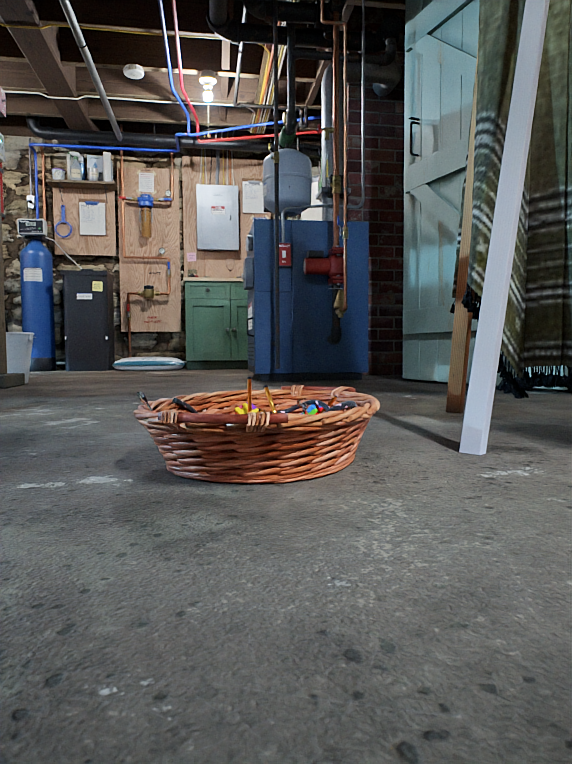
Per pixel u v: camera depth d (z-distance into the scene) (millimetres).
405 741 224
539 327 1066
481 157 1085
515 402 1642
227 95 4069
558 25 1021
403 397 1836
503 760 213
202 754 217
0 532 486
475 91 1204
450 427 1124
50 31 3283
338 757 215
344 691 257
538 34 928
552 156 1037
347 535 473
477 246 1062
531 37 936
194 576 389
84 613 335
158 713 242
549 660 281
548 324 1053
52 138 4461
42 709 245
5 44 3447
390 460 792
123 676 270
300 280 2850
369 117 3335
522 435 1015
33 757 216
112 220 4796
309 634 309
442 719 237
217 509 553
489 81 1078
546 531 480
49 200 4786
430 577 385
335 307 2651
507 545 447
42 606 344
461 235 1284
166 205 4855
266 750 219
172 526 500
